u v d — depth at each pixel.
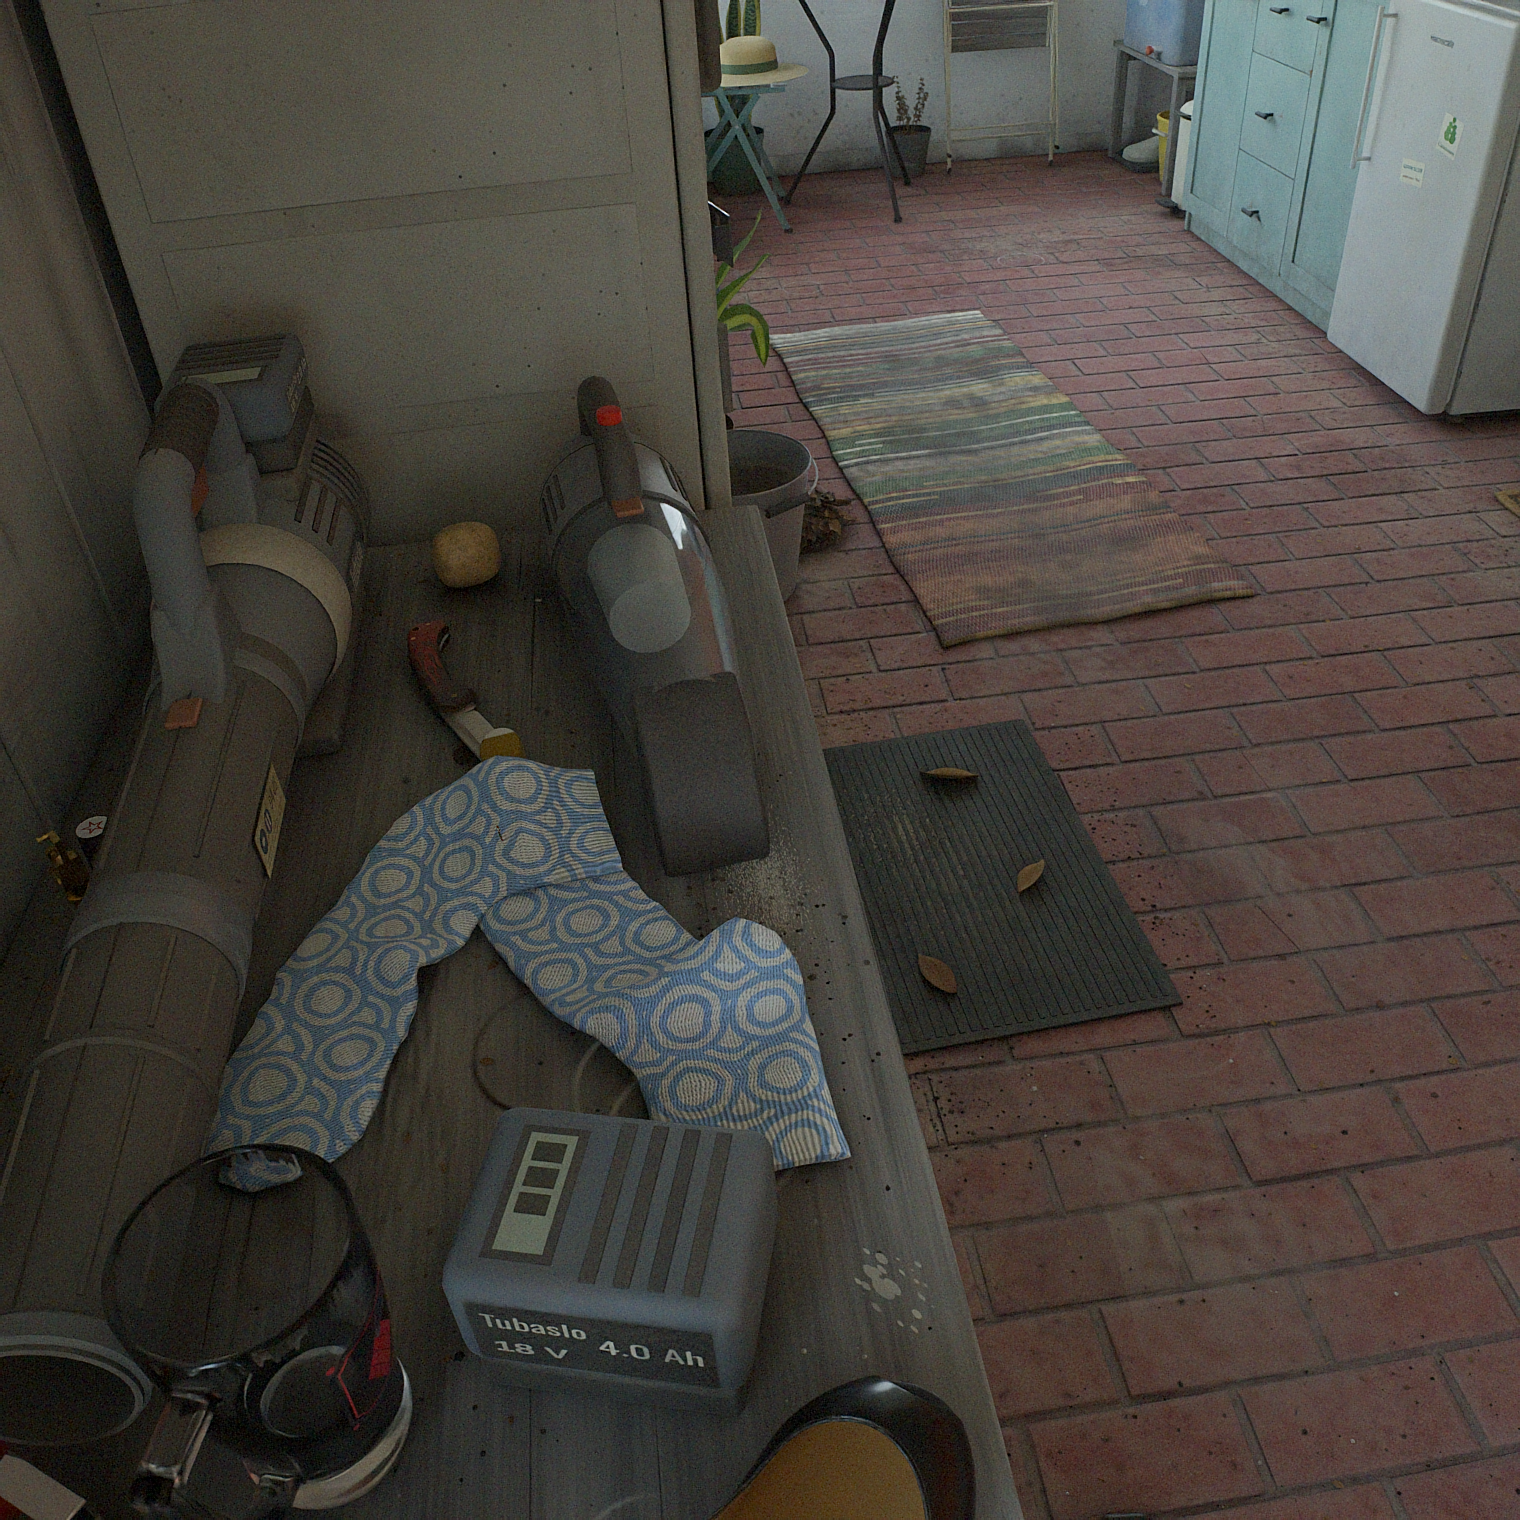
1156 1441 1.223
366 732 0.832
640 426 1.037
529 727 0.827
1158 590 2.403
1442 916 1.734
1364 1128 1.483
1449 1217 1.386
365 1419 0.429
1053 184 4.607
